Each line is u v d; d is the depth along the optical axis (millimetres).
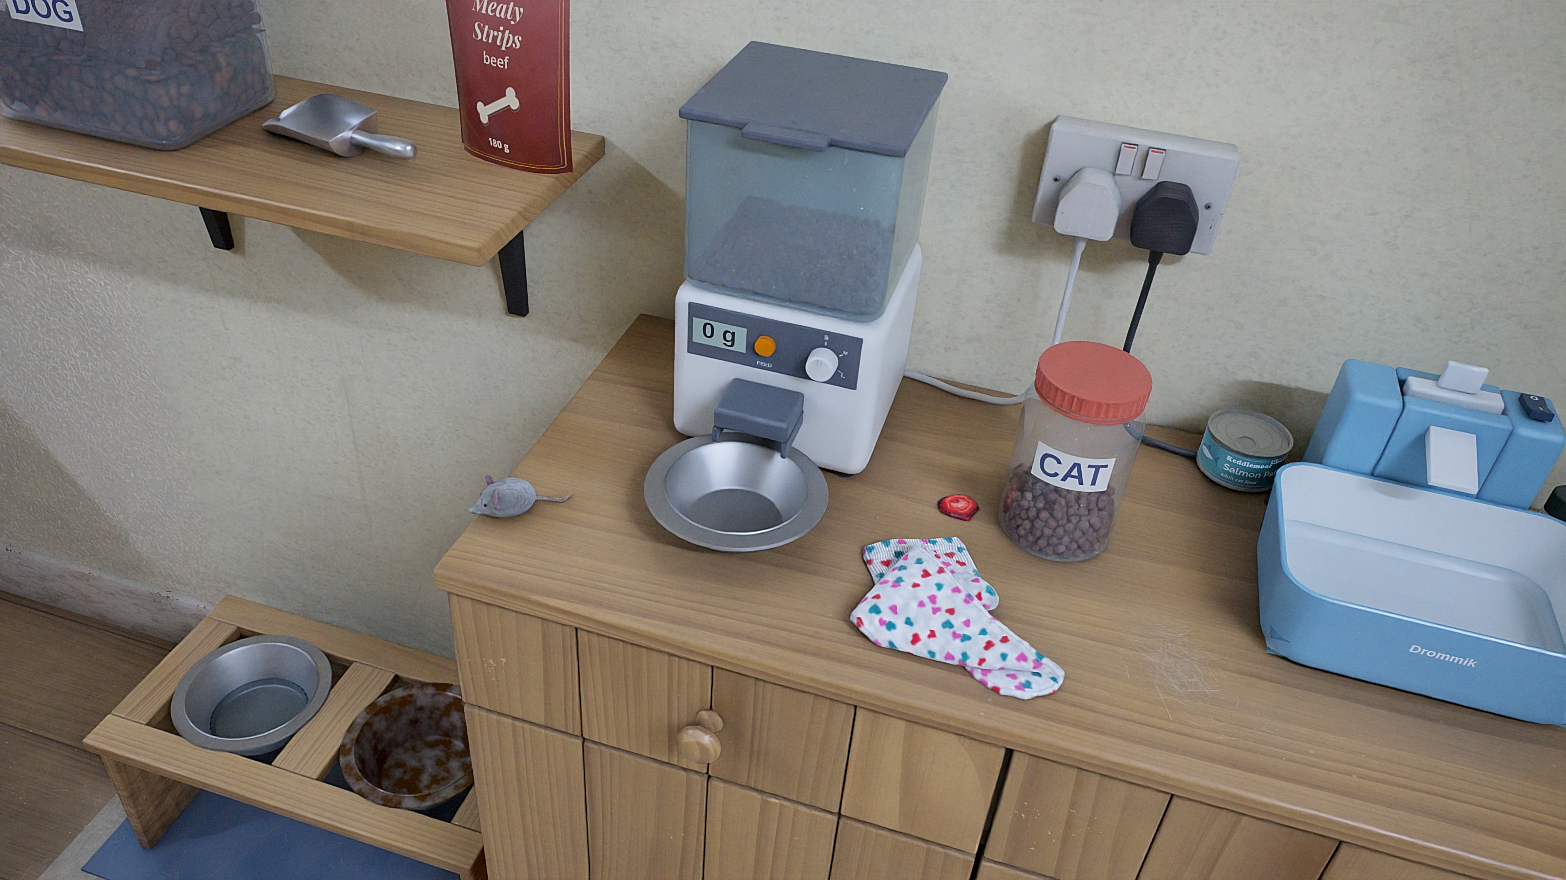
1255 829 769
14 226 1383
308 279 1293
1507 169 874
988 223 1020
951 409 1060
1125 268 1006
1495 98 850
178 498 1587
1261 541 899
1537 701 778
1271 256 963
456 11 965
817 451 949
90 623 1788
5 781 1557
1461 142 873
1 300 1465
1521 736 791
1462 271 925
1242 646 842
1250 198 942
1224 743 769
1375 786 749
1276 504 861
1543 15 813
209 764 1339
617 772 945
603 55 1038
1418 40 844
